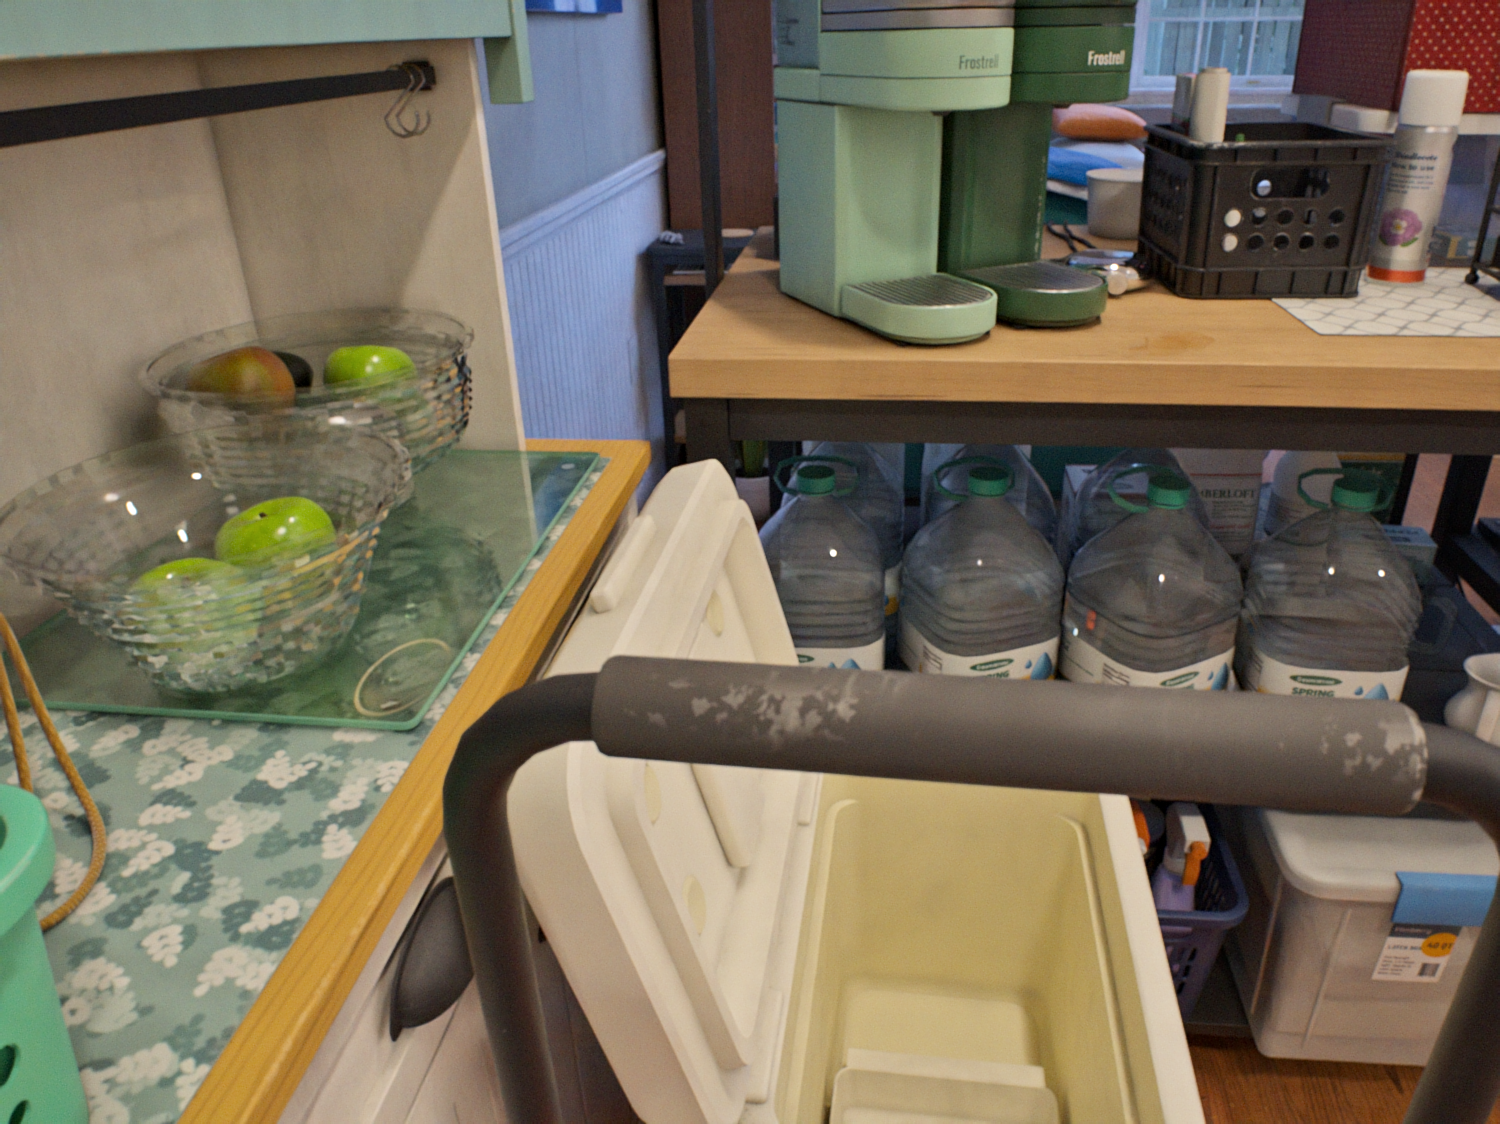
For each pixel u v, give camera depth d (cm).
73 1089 36.1
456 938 55.8
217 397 73.5
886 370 92.9
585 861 53.5
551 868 54.1
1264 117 510.0
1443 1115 32.6
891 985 111.3
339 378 79.5
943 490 108.6
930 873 105.4
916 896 106.8
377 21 61.3
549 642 76.7
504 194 177.5
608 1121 100.4
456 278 91.0
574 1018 85.5
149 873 49.3
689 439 99.3
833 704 29.1
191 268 86.1
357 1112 51.0
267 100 61.1
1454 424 90.4
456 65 83.2
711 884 73.7
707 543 81.0
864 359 92.8
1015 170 106.0
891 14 84.6
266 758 57.2
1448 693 120.1
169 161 82.8
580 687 30.9
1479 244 110.1
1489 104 110.4
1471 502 154.7
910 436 97.2
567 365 213.6
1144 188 122.9
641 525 75.1
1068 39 87.6
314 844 50.9
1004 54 85.5
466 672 64.5
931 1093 96.4
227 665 61.1
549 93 198.5
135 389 80.1
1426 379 87.3
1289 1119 122.3
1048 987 106.5
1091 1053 84.8
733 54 274.5
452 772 32.8
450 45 82.5
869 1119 97.6
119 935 45.8
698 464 88.4
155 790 54.9
